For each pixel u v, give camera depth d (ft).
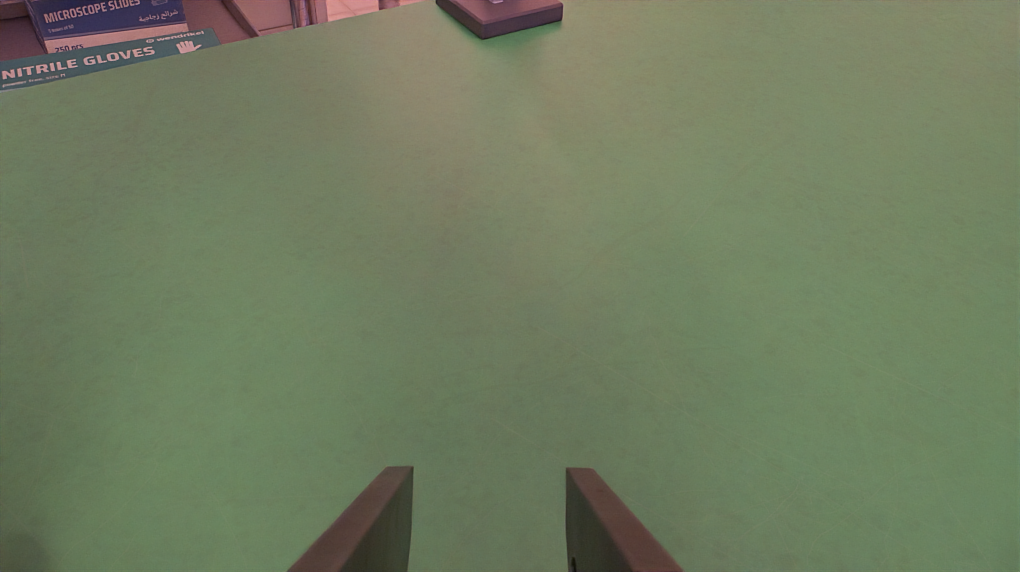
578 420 1.031
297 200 1.338
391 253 1.251
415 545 0.899
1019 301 1.221
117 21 3.602
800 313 1.186
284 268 1.218
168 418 1.011
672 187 1.401
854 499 0.961
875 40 1.834
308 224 1.294
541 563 0.889
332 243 1.263
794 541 0.919
